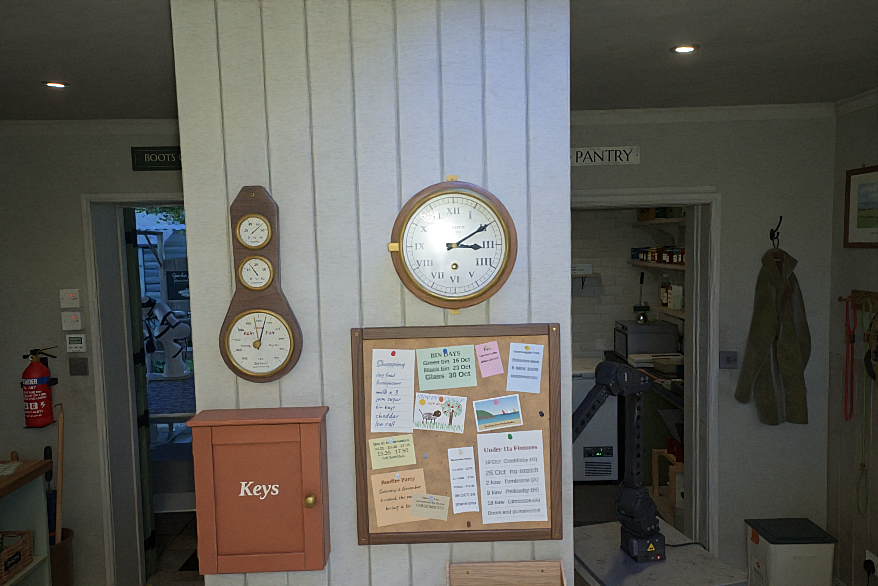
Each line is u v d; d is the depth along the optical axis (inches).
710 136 122.34
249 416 55.79
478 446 58.69
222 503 56.02
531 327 57.51
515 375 58.16
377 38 56.07
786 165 122.95
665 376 166.41
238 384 58.61
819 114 121.81
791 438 127.52
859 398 117.54
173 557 152.43
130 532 134.37
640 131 122.12
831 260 124.49
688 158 122.65
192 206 57.15
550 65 56.41
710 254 123.99
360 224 57.43
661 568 71.43
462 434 58.61
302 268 57.72
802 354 121.33
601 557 74.04
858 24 75.98
